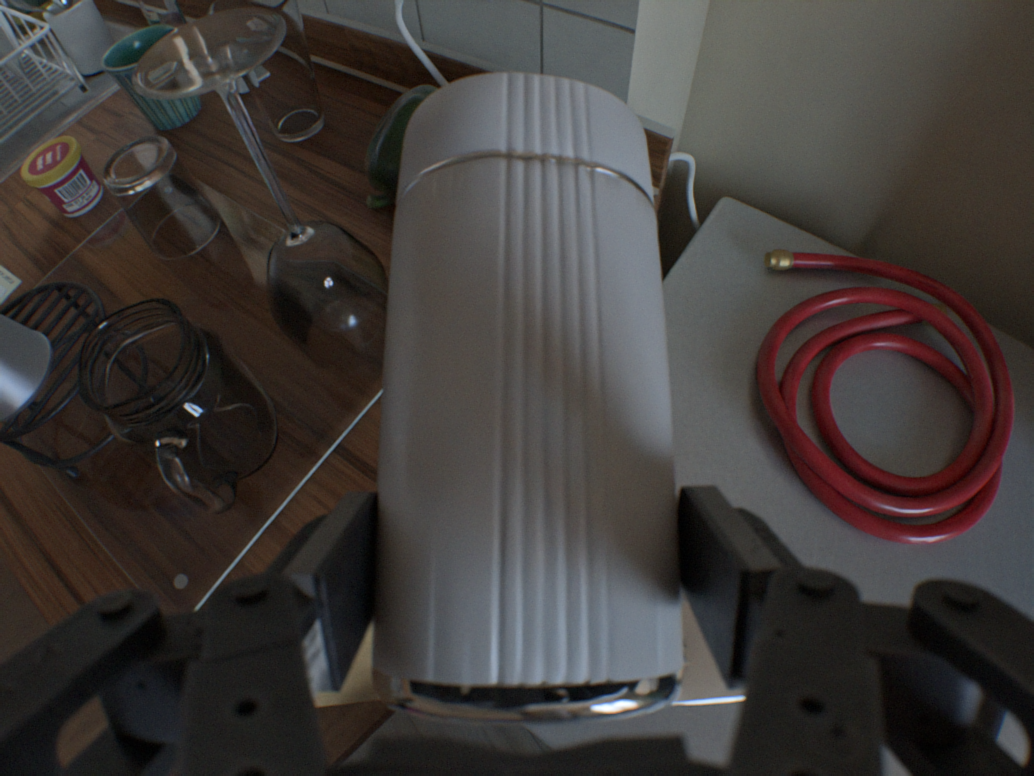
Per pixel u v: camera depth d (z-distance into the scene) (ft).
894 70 1.511
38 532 1.288
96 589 1.216
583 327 0.360
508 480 0.323
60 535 1.283
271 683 0.166
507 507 0.318
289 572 0.272
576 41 1.499
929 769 0.200
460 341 0.353
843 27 1.510
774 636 0.200
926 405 1.580
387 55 1.940
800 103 1.783
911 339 1.630
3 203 1.938
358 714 3.657
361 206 1.755
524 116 0.410
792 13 1.570
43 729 0.165
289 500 1.307
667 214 2.558
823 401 1.549
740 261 1.865
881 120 1.652
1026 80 1.290
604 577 0.316
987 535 1.385
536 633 0.298
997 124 1.426
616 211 0.400
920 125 1.582
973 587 0.213
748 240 1.908
